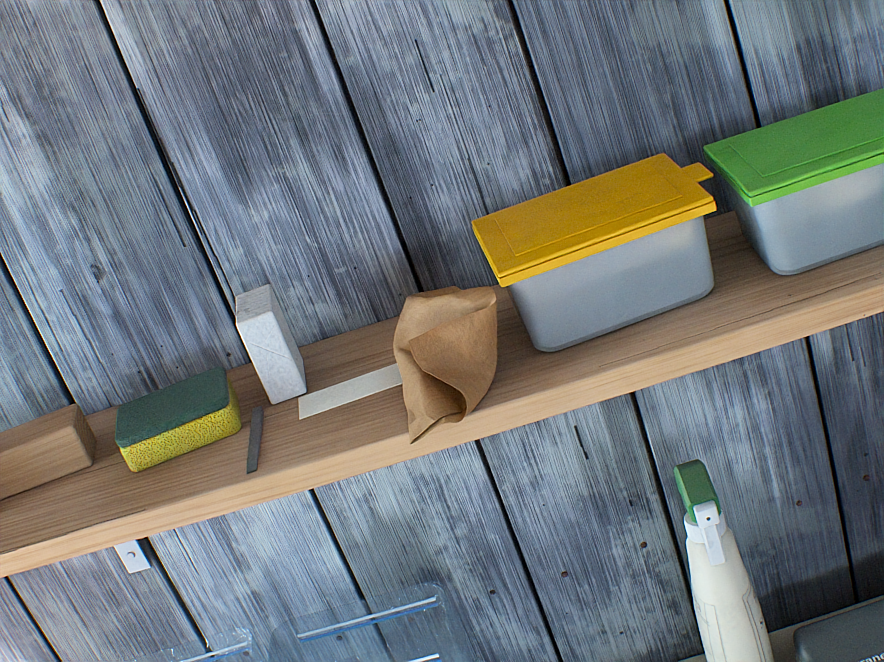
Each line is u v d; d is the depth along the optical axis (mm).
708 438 1116
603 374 853
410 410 876
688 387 1091
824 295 846
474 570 1167
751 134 933
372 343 1012
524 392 864
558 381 862
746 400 1100
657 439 1113
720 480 1136
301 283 1030
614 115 979
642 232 857
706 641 1094
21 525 927
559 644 1215
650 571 1180
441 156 989
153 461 941
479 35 947
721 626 1066
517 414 864
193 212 998
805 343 1078
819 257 879
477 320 860
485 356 877
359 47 947
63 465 973
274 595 1171
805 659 1079
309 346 1047
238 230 1007
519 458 1116
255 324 940
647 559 1174
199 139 972
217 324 1044
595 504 1142
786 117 987
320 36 941
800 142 886
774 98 979
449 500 1131
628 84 968
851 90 978
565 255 856
